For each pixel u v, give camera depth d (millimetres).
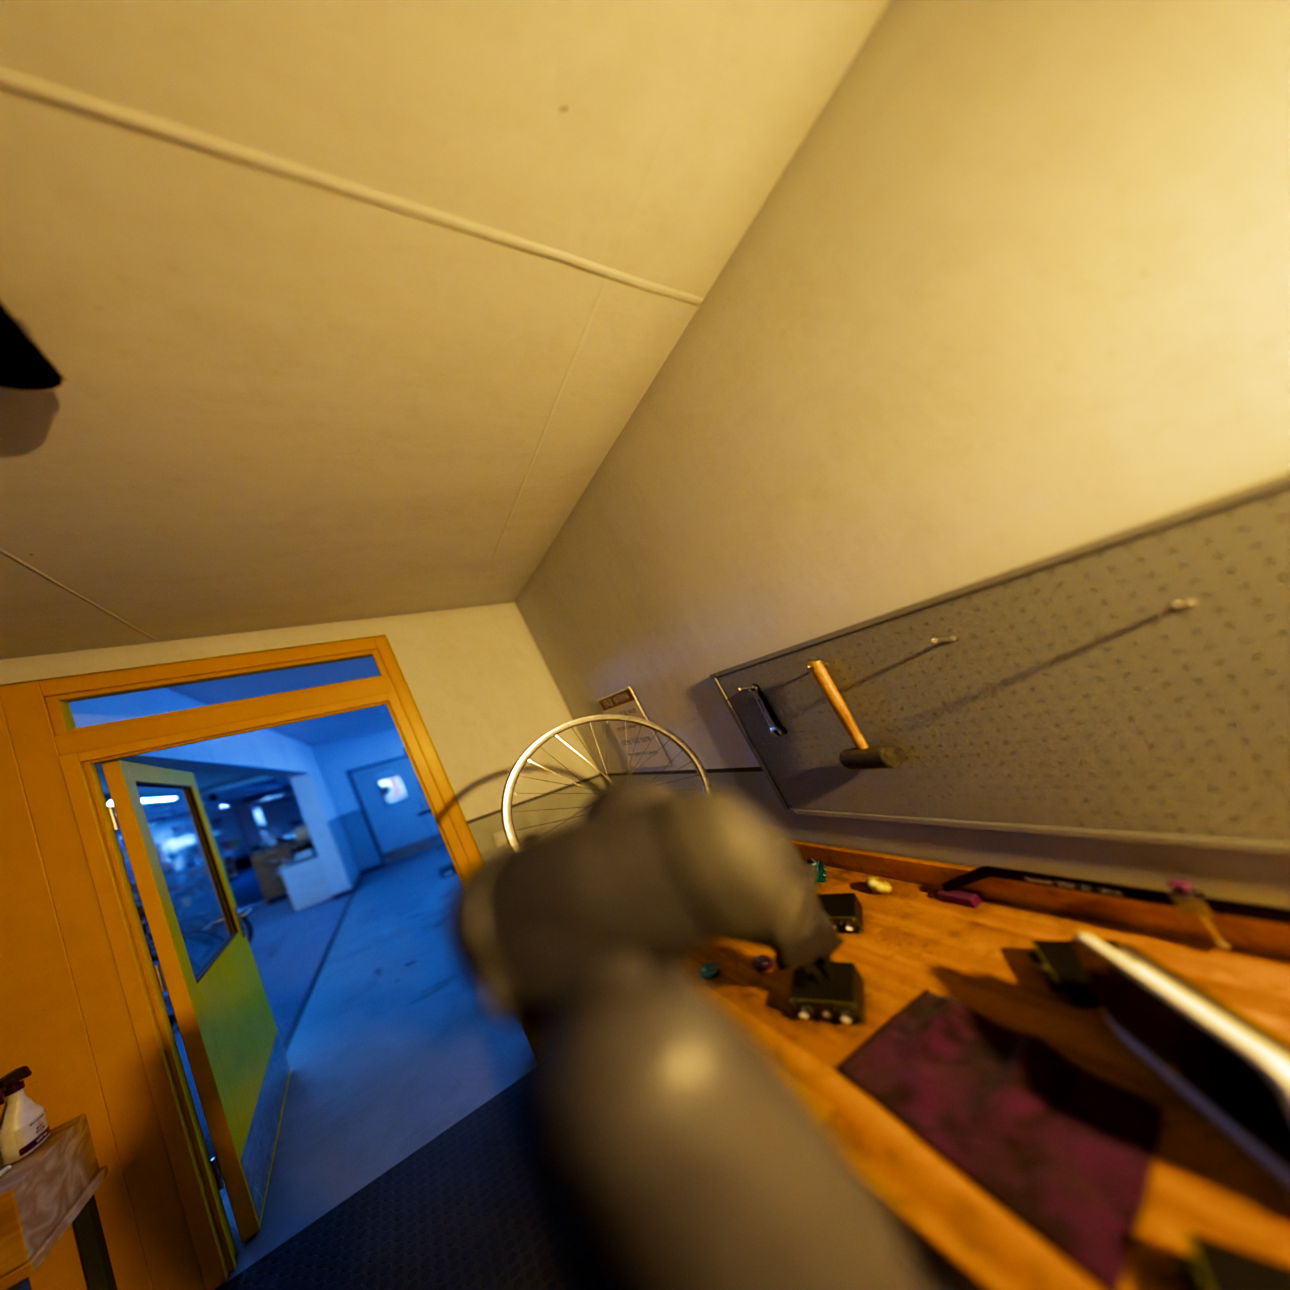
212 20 433
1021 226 528
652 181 670
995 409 600
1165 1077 446
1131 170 456
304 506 1164
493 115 553
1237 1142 386
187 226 573
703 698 1336
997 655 680
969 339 598
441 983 2554
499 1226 1149
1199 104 416
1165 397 486
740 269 815
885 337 672
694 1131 148
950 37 524
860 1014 618
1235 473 467
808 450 825
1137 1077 457
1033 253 527
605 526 1452
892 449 714
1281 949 540
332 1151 1556
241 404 834
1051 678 636
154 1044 1314
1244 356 440
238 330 709
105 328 656
